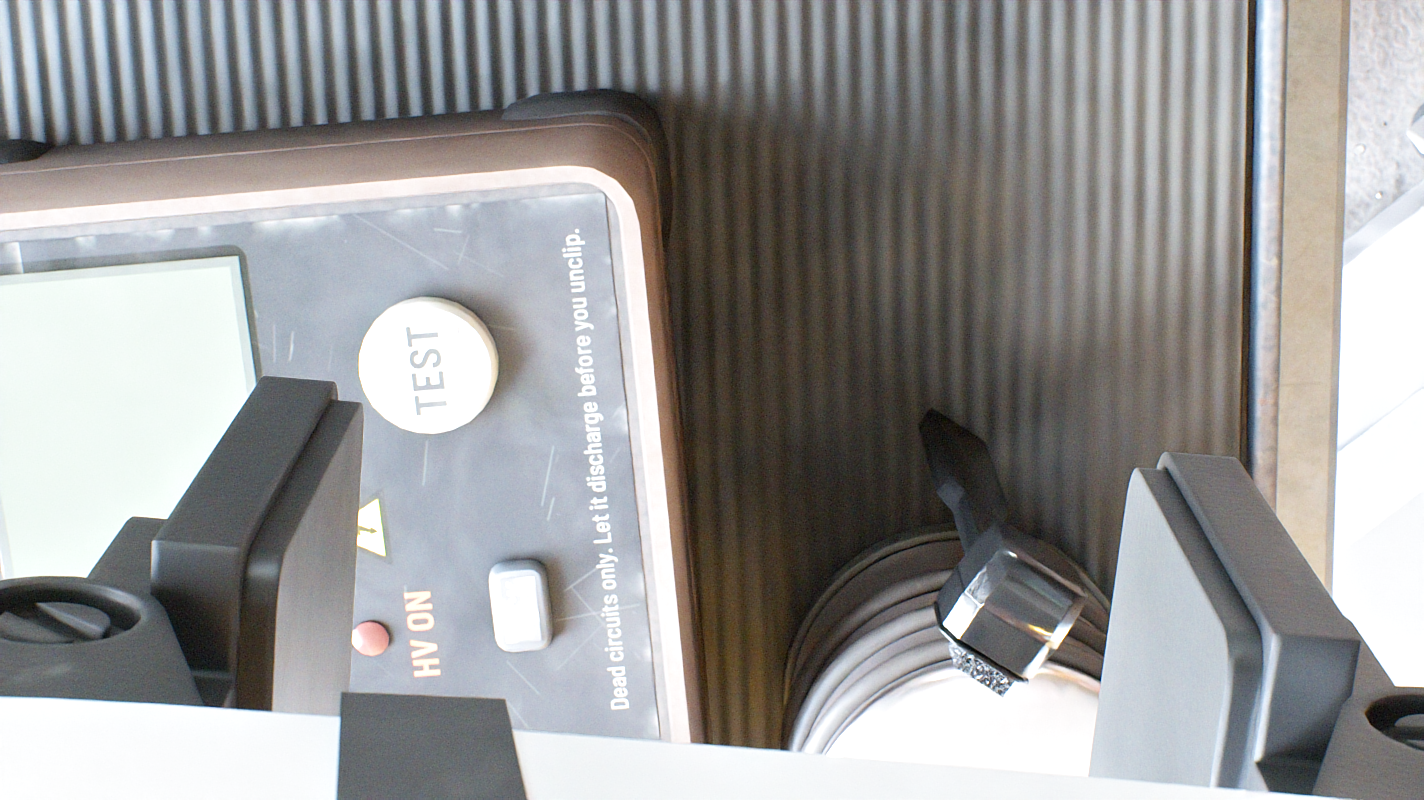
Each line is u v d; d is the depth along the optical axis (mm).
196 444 487
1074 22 533
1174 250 546
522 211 476
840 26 534
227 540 146
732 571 565
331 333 483
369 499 491
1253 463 556
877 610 529
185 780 101
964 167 541
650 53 535
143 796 99
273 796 100
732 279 548
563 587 496
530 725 504
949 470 510
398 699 114
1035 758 487
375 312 482
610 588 496
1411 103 1393
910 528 563
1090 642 511
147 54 535
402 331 478
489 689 502
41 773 101
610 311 482
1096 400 555
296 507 157
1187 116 539
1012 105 538
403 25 533
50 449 488
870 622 527
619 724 504
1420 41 1384
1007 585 439
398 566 495
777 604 567
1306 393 596
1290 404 597
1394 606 1200
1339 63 576
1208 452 558
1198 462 180
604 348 483
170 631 138
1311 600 153
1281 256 544
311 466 165
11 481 489
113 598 144
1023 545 448
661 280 505
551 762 108
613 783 105
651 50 535
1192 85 537
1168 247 546
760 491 560
